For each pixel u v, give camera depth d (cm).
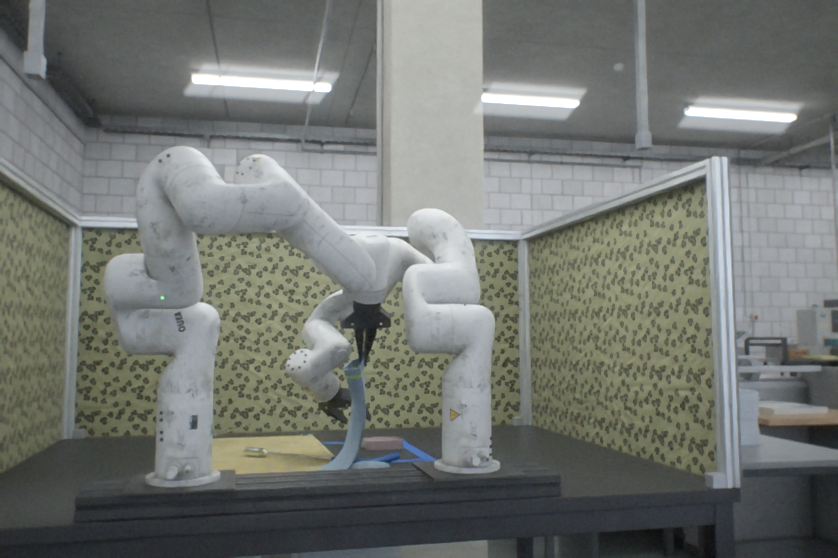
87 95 879.8
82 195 941.2
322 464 169.7
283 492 125.7
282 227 116.9
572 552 390.0
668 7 648.3
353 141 995.0
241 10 652.8
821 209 1156.6
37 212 186.4
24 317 177.0
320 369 167.7
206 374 128.8
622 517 139.4
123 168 953.5
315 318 174.3
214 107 926.2
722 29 694.7
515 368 252.3
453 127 346.7
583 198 1077.8
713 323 149.1
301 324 236.9
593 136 1062.2
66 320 218.3
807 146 1023.7
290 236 127.5
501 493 134.5
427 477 134.5
